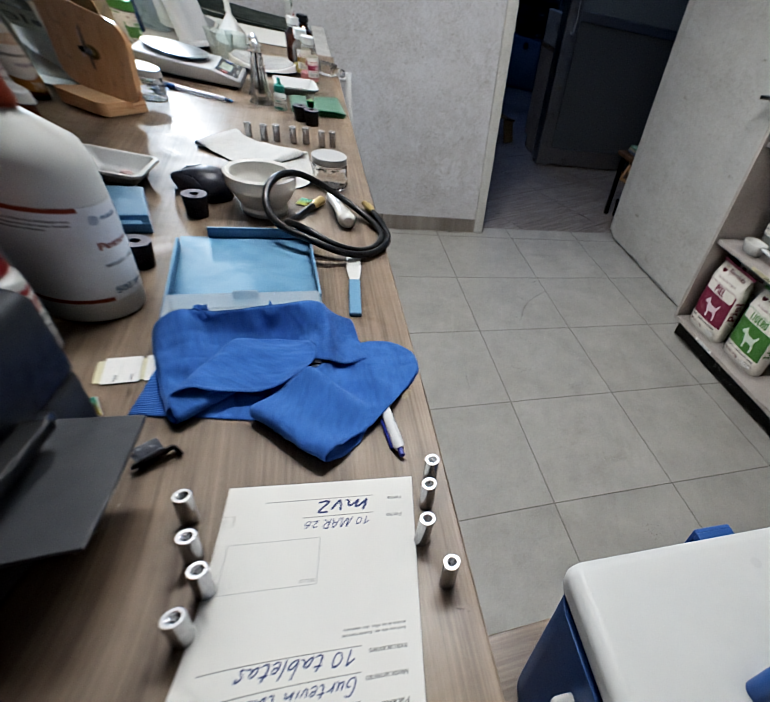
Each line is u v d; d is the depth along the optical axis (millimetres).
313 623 332
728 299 2133
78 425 338
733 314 2147
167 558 347
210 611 327
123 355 479
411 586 363
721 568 458
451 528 405
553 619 470
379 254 720
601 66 3790
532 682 521
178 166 801
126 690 296
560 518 1495
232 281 581
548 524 1471
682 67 2576
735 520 1630
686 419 1973
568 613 438
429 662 329
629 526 1525
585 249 3033
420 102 2373
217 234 643
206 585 322
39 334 327
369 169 2497
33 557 277
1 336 301
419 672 323
